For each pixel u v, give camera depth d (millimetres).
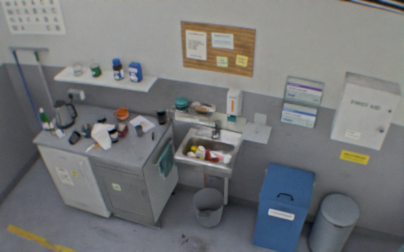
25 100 3267
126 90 2768
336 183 2787
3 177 3344
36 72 2919
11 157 3404
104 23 2339
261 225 2821
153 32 2291
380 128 2105
